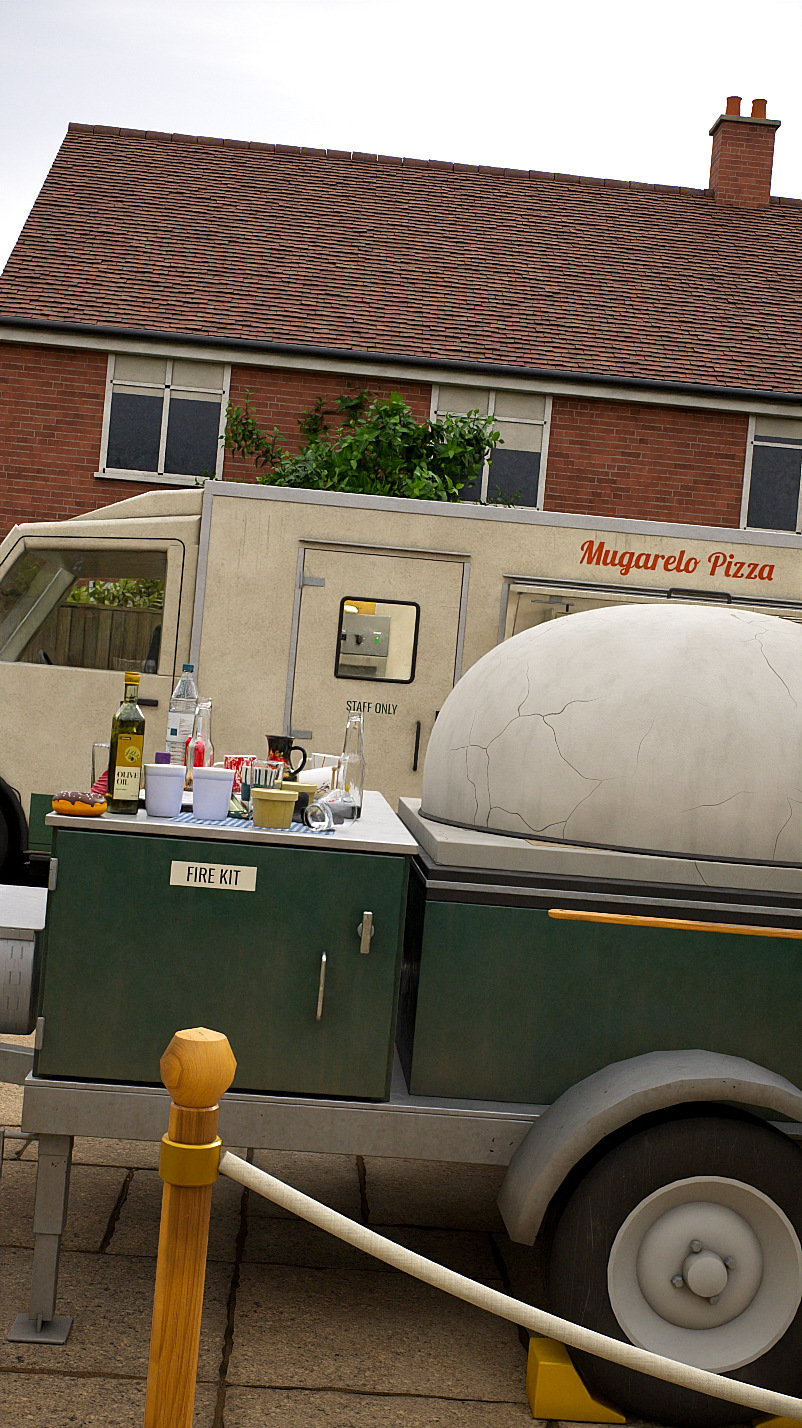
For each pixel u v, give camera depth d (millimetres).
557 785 3209
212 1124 1303
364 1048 2907
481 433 15007
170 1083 1291
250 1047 2896
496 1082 3002
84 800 2875
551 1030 3006
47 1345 2892
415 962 3090
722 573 8100
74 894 2875
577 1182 2765
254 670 7979
